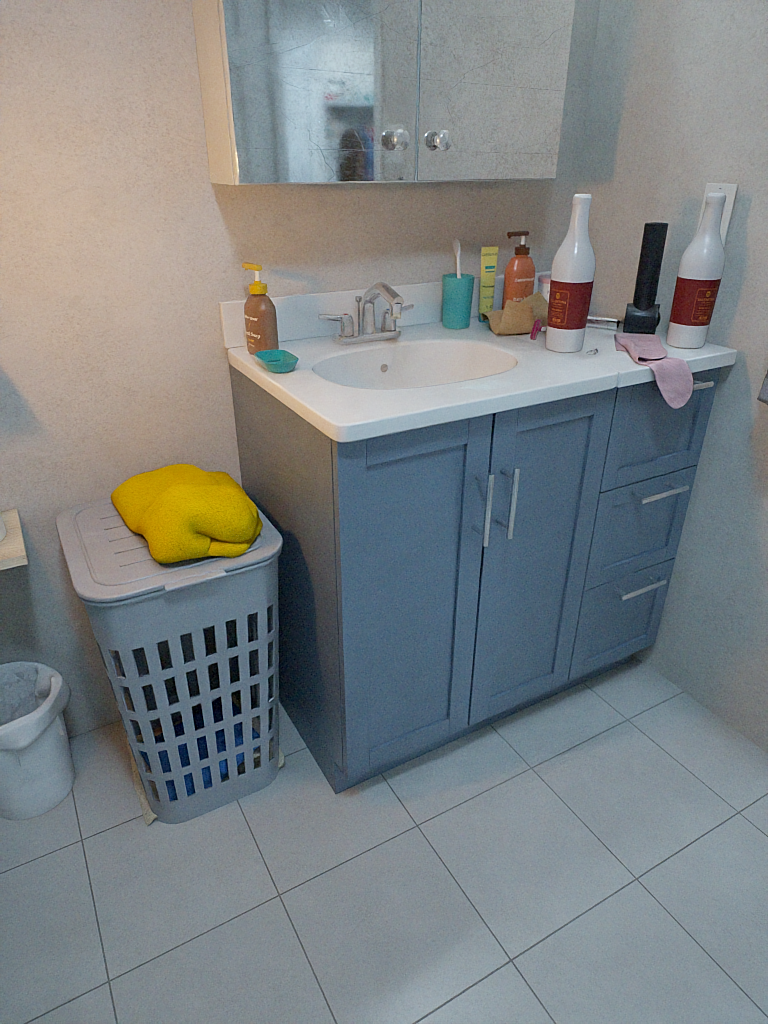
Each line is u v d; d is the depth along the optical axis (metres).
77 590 1.079
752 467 1.422
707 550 1.567
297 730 1.605
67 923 1.205
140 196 1.203
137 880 1.277
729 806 1.424
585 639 1.569
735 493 1.470
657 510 1.512
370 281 1.488
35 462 1.300
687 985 1.117
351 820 1.392
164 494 1.165
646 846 1.341
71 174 1.140
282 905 1.234
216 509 1.136
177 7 1.118
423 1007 1.087
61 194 1.144
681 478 1.493
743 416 1.413
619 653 1.670
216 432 1.456
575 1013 1.080
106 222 1.194
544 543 1.365
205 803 1.392
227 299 1.352
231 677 1.753
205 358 1.379
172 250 1.265
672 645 1.725
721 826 1.382
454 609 1.311
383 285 1.326
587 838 1.356
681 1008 1.087
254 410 1.326
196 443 1.444
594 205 1.622
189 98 1.179
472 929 1.197
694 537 1.590
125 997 1.100
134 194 1.197
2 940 1.179
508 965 1.144
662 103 1.411
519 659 1.487
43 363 1.236
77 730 1.591
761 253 1.304
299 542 1.271
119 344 1.287
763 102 1.239
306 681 1.444
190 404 1.403
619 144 1.523
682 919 1.213
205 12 1.079
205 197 1.256
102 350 1.277
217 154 1.181
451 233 1.537
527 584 1.392
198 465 1.467
